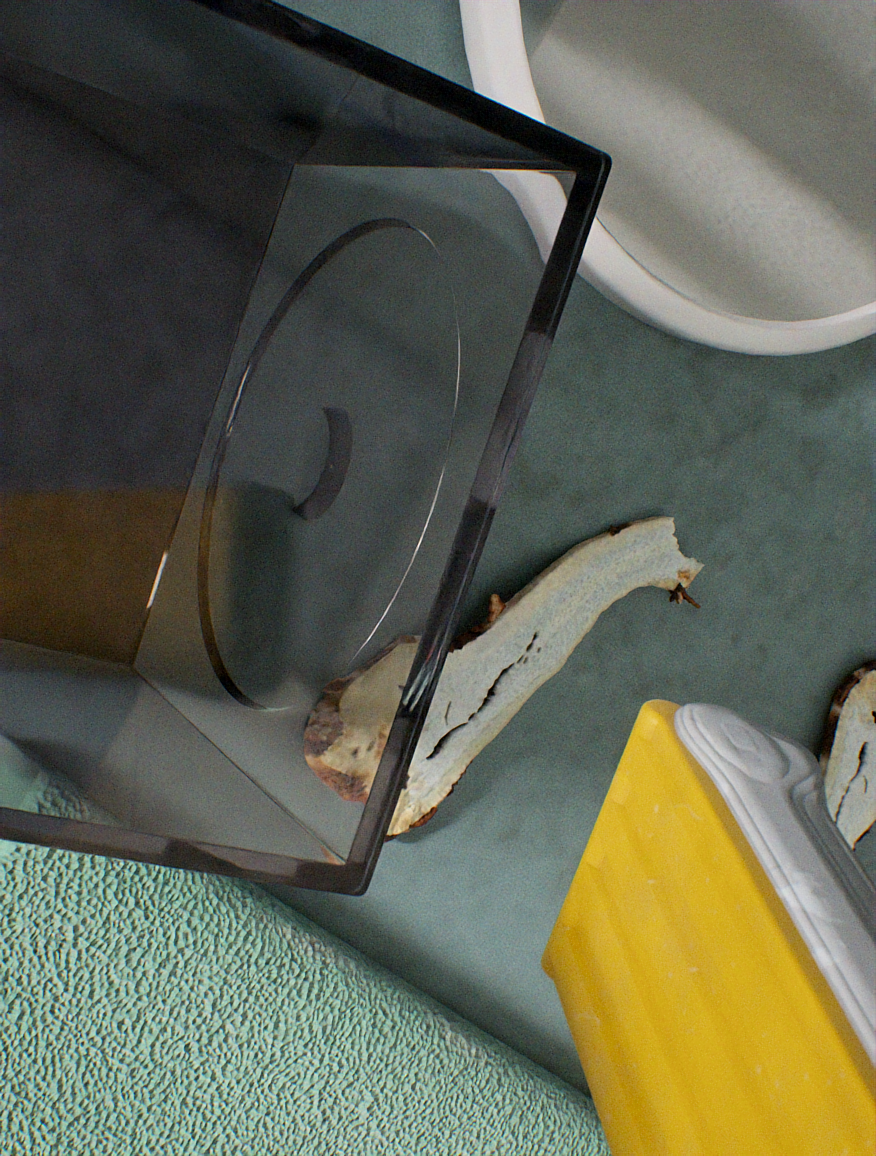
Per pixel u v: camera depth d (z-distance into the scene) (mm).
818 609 281
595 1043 110
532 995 272
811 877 96
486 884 262
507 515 246
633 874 110
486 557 246
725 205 238
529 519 248
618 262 231
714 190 237
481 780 256
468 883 260
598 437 250
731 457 263
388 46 218
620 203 230
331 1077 243
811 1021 85
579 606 251
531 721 258
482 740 248
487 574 247
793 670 282
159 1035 229
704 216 237
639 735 115
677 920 104
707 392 258
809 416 269
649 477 257
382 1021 244
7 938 214
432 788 248
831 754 285
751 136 237
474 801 256
